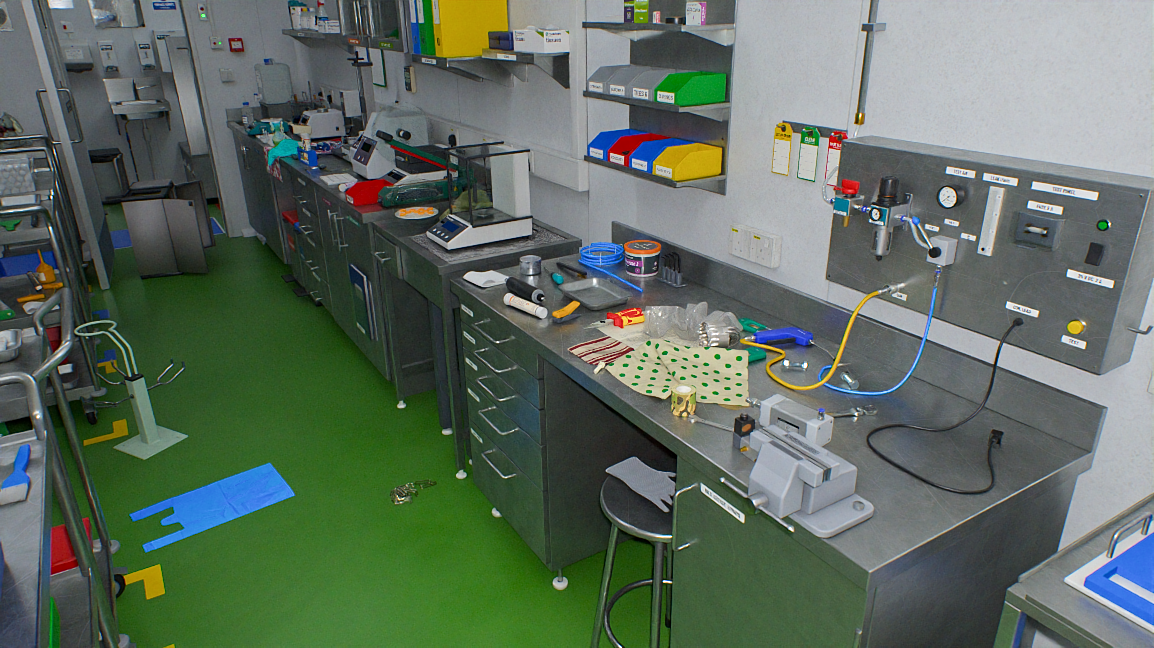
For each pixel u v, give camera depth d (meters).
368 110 4.335
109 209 6.963
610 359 1.835
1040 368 1.564
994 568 1.403
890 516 1.272
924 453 1.444
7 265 4.187
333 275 3.948
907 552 1.192
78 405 3.547
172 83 7.384
